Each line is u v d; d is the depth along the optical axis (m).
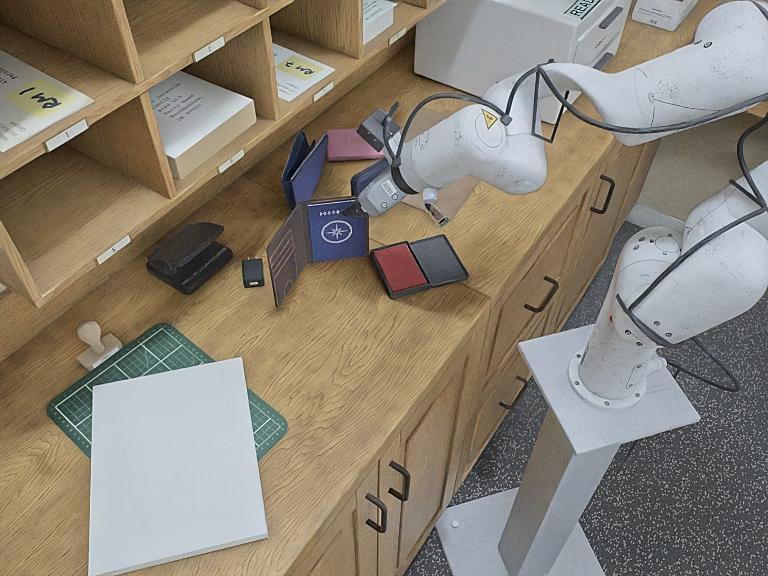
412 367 1.051
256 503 0.885
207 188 1.277
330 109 1.499
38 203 0.828
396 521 1.330
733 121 2.148
